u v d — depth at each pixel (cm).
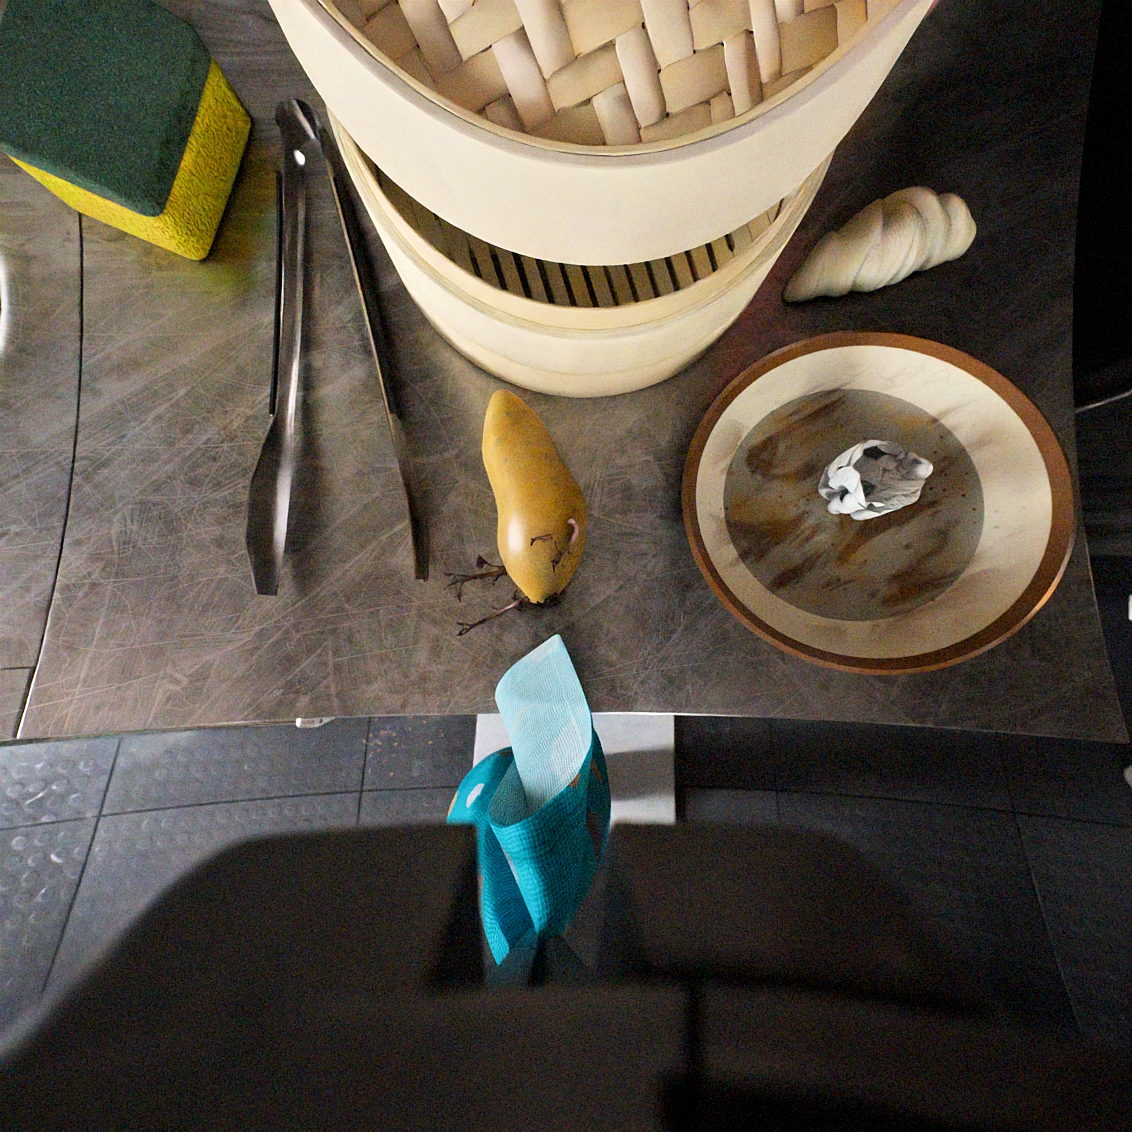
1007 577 25.8
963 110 30.6
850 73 15.2
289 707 25.4
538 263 29.1
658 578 26.8
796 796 110.0
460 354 28.2
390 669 25.8
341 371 27.9
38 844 105.7
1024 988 107.4
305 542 26.5
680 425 28.1
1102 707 26.6
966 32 31.1
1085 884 110.1
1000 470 26.9
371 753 108.5
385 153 17.1
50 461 26.7
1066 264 29.6
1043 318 29.3
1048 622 27.1
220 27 29.9
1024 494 26.4
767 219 26.8
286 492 26.7
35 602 25.8
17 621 25.7
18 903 104.5
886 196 30.0
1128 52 33.6
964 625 25.3
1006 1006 106.9
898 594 26.4
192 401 27.4
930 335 29.1
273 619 26.0
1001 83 30.8
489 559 26.7
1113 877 110.4
